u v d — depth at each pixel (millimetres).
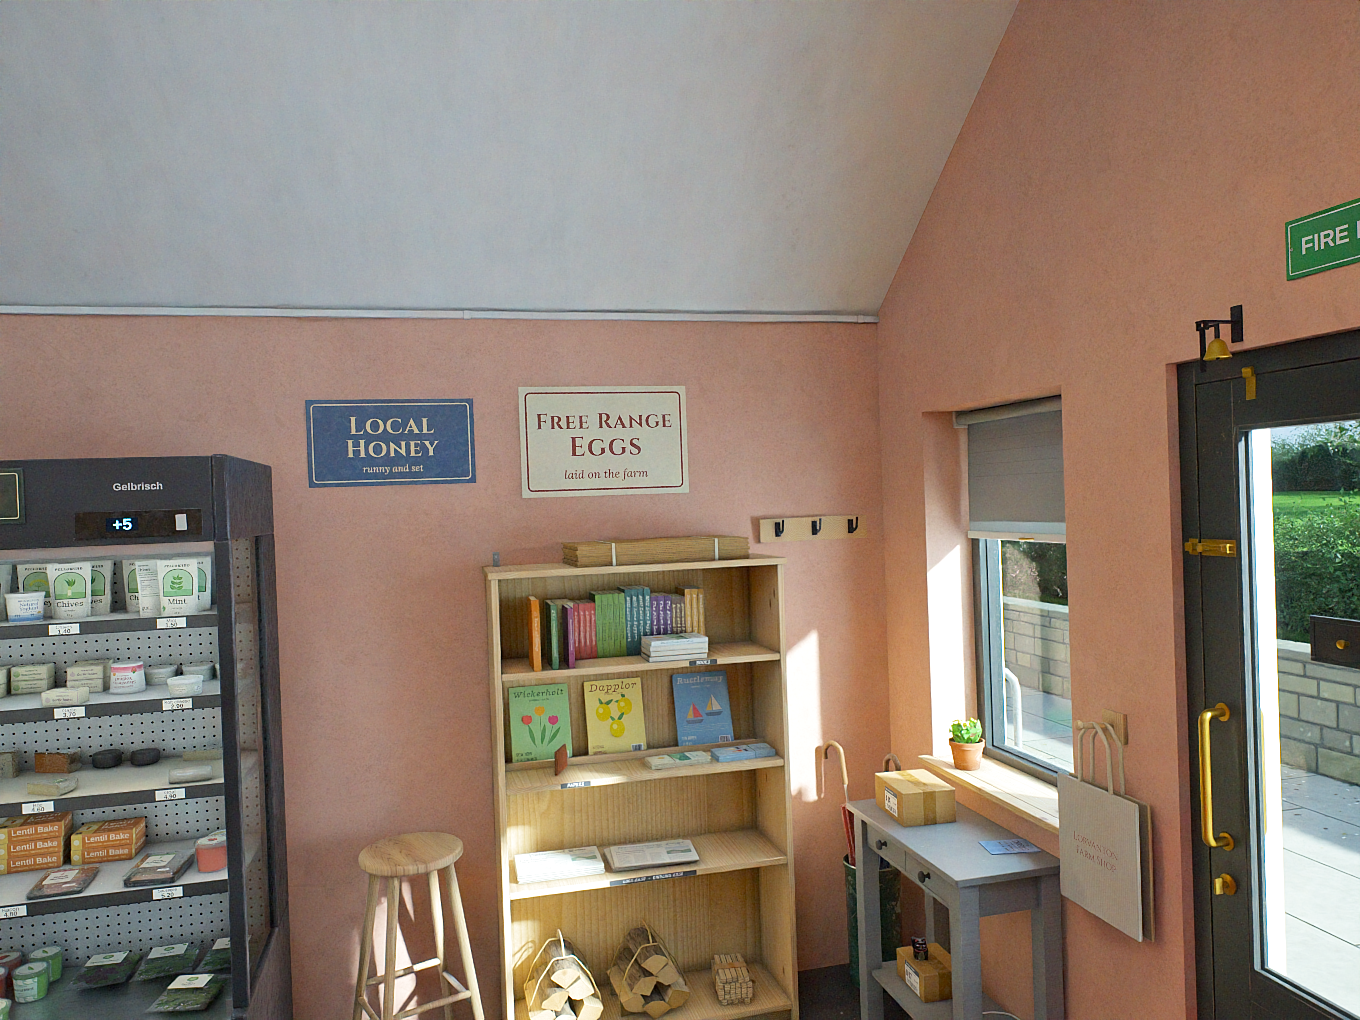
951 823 3134
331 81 2692
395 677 3388
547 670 3191
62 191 2818
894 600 3769
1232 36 2112
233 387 3261
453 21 2617
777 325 3730
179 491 2540
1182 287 2278
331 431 3331
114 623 2745
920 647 3580
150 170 2812
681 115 2965
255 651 3054
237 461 2706
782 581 3372
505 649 3467
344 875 3347
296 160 2866
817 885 3770
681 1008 3373
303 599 3315
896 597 3752
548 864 3306
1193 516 2311
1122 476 2500
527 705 3461
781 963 3481
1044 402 3000
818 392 3771
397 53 2660
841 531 3773
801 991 3596
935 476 3517
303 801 3315
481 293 3394
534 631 3170
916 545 3581
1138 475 2443
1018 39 2862
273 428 3292
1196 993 2358
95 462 2492
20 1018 2740
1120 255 2477
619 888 3567
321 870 3329
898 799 3147
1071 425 2691
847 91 2997
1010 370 2963
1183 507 2341
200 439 3236
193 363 3231
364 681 3363
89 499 2489
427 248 3200
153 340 3202
